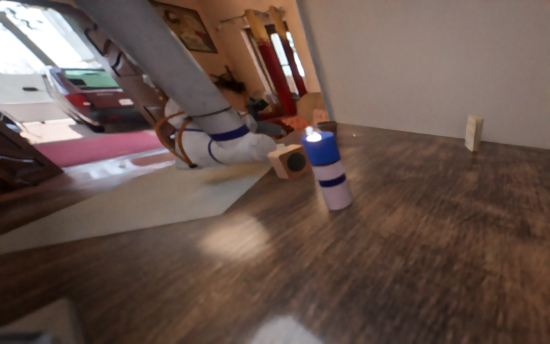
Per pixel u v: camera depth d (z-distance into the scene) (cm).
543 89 73.7
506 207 45.2
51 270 30.2
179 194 50.2
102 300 26.1
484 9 69.7
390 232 37.8
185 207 45.0
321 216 42.2
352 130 115.0
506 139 89.4
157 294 26.8
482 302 25.8
